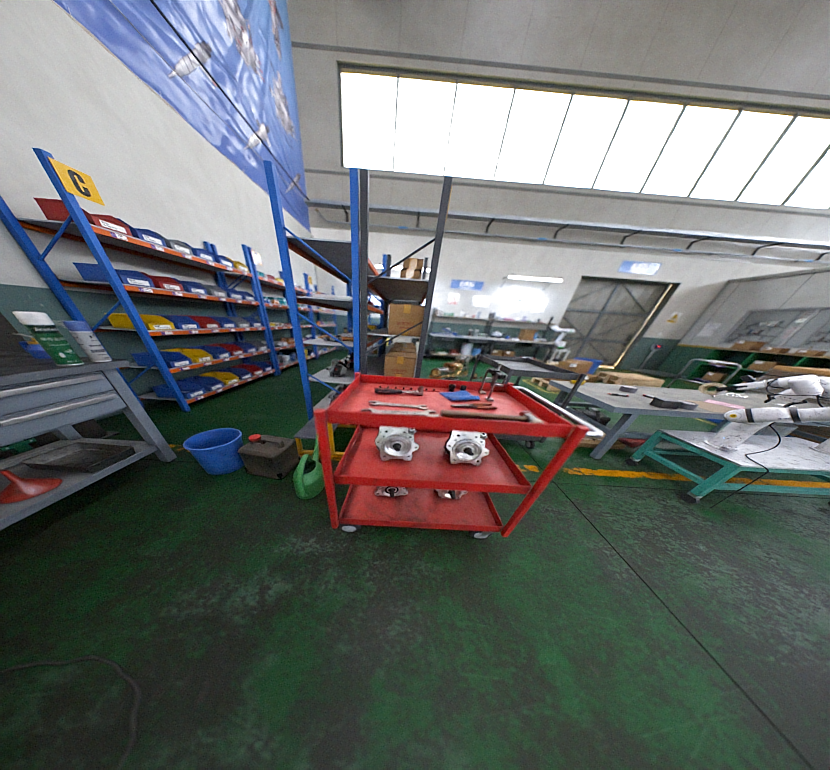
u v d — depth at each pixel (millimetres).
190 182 2167
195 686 542
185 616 663
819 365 3823
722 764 491
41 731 472
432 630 671
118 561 790
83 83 1440
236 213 2747
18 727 475
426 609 719
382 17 3267
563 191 4282
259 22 2709
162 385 1955
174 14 1859
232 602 702
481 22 3275
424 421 584
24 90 1236
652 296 5550
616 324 5945
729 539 1060
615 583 835
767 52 3375
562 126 3863
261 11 2727
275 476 1213
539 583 817
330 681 564
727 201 4322
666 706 563
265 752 467
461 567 852
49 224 1278
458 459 874
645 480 1455
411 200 4396
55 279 1388
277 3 3006
